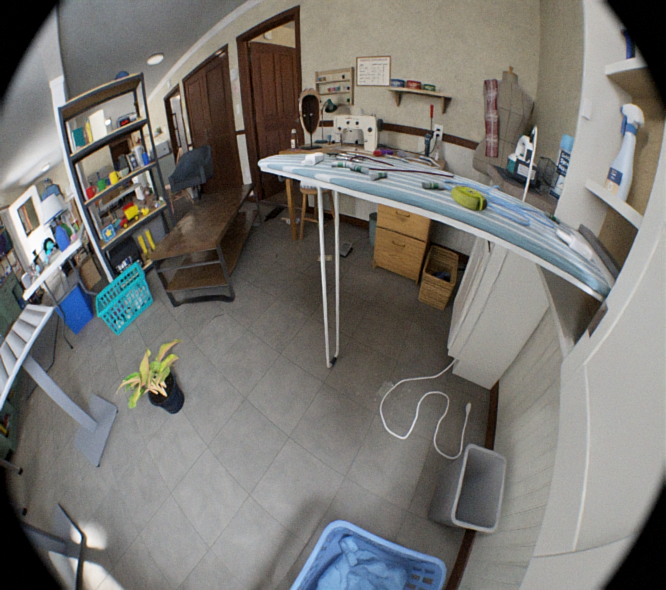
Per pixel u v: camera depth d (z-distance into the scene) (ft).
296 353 3.943
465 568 1.218
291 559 1.686
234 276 5.624
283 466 2.575
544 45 1.488
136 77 3.069
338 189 1.493
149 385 2.430
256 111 7.439
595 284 0.639
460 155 4.455
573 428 0.506
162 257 3.939
